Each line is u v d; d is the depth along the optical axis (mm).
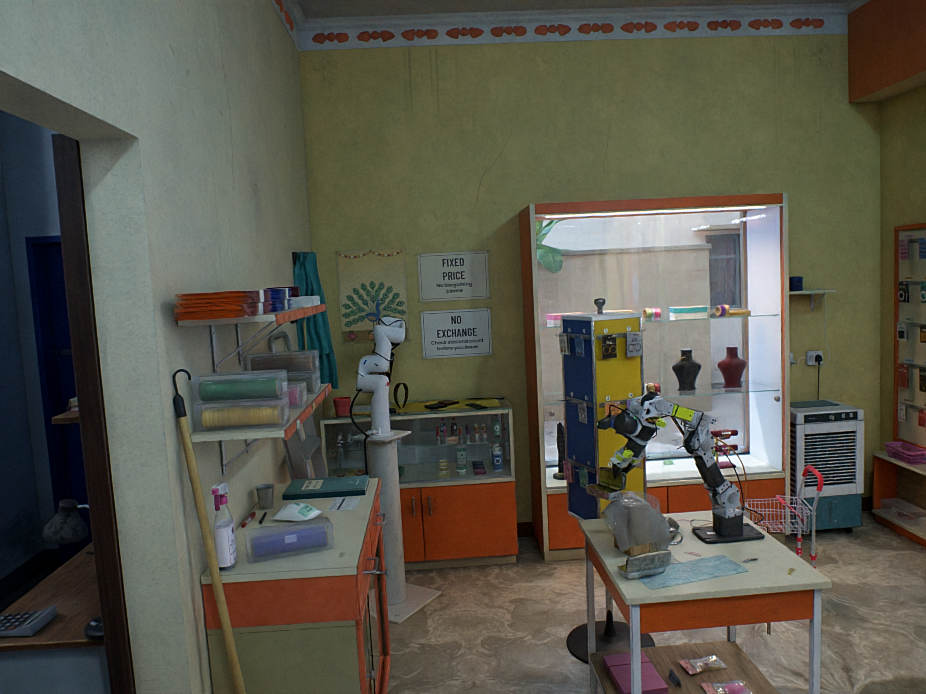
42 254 4290
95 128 1603
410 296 4335
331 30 4164
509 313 4375
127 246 1749
